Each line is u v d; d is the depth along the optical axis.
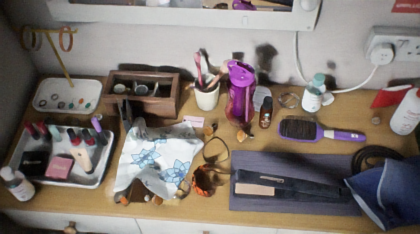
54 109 1.163
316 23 1.023
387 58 1.022
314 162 1.065
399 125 1.084
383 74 1.157
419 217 0.958
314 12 0.957
